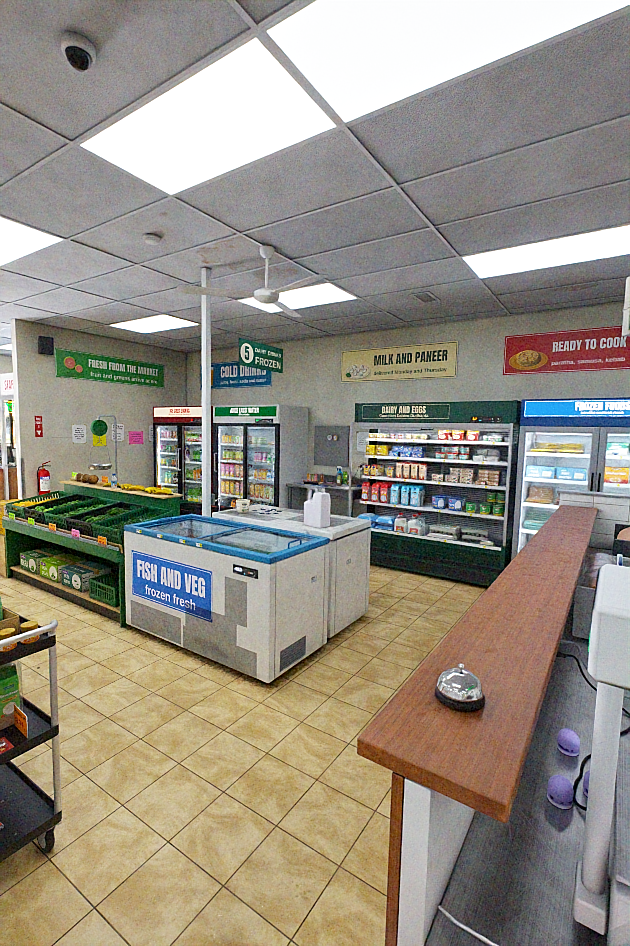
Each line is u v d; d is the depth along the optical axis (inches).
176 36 64.84
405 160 93.19
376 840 71.76
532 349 205.16
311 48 66.05
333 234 128.77
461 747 26.64
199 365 326.31
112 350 285.35
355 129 84.01
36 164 97.00
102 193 108.98
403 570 213.24
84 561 180.35
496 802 22.87
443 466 225.16
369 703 108.00
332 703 107.68
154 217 120.99
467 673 31.19
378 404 217.27
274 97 75.92
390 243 134.28
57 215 120.89
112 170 99.16
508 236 127.42
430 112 79.10
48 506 185.90
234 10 60.68
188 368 332.96
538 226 120.85
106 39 65.50
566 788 35.30
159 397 316.84
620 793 30.29
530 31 62.49
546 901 28.31
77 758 88.07
